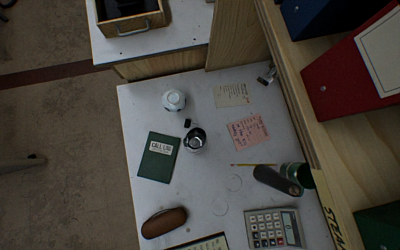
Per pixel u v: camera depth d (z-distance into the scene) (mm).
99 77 1453
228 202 556
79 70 1465
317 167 165
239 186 565
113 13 492
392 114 170
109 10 494
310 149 169
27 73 1457
